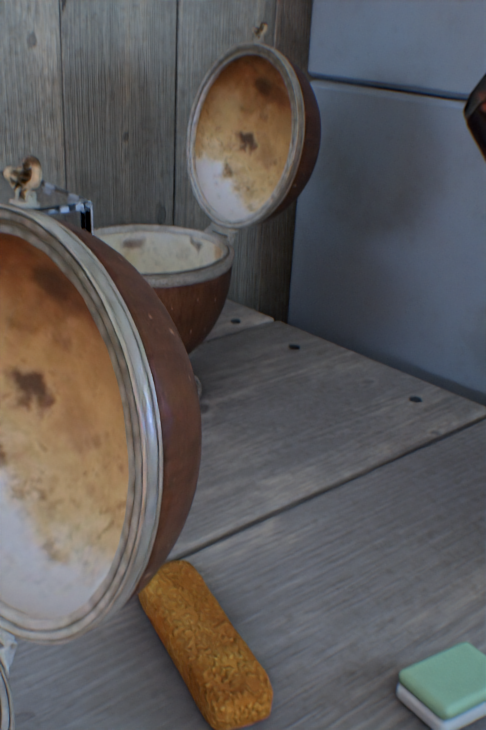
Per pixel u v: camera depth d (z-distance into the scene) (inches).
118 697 13.94
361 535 17.73
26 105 23.32
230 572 16.69
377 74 24.22
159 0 24.47
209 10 25.57
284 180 20.50
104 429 10.18
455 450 20.70
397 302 25.84
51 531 10.28
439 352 25.16
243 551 17.26
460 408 22.57
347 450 20.71
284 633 15.22
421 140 23.71
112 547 9.70
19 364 10.54
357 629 15.31
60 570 9.90
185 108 26.36
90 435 10.31
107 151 25.29
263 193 23.07
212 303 20.93
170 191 27.16
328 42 25.21
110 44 24.08
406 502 18.77
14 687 14.13
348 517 18.28
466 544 17.46
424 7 22.56
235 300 30.60
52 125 23.98
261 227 30.10
